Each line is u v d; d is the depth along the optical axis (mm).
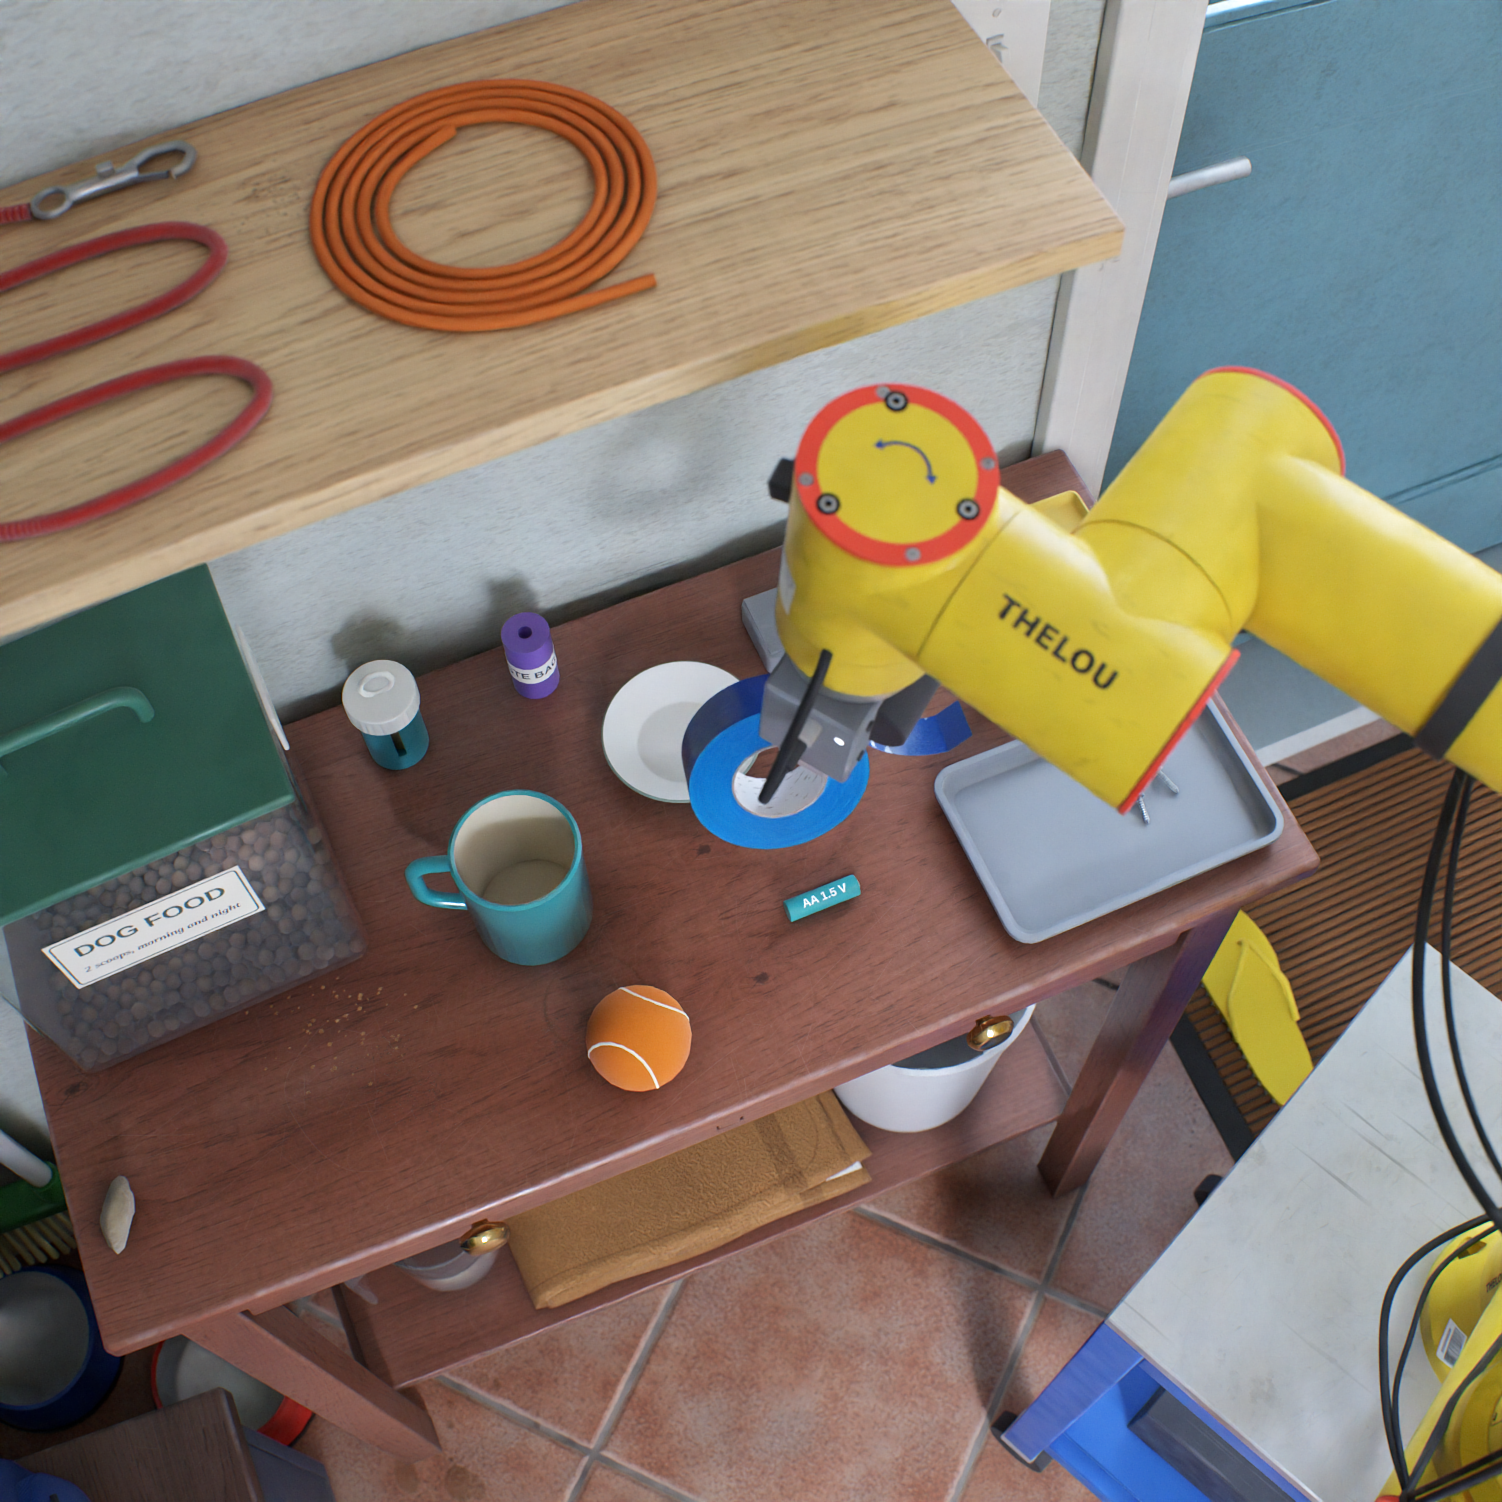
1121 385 1313
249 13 780
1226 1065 1969
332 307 751
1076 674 666
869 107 803
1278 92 1359
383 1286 1706
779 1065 1101
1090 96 1049
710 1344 1843
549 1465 1785
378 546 1146
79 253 766
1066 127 1065
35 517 693
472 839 1105
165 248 773
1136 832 1169
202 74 798
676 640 1254
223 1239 1054
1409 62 1386
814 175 781
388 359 735
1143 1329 1148
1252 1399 1122
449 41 836
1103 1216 1897
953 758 1202
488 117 801
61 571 687
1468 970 2009
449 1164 1075
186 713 970
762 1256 1888
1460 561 689
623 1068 1049
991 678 682
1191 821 1172
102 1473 1356
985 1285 1865
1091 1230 1890
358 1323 1689
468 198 781
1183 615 677
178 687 979
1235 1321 1148
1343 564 688
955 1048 1809
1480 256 1701
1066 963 1128
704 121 801
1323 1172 1195
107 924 966
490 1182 1069
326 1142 1083
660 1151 1202
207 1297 1036
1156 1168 1921
